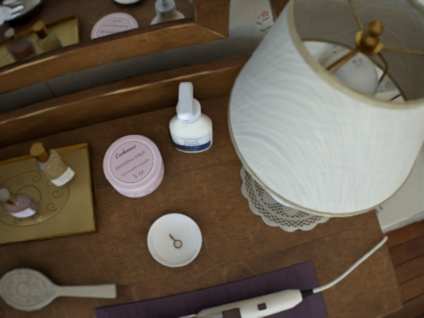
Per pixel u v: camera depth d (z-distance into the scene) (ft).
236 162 1.997
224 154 2.015
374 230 1.841
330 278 1.744
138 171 1.828
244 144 1.191
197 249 1.771
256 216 1.879
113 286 1.634
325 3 1.137
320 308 1.671
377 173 0.980
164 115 2.110
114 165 1.840
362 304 1.682
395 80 1.362
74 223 1.825
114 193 1.922
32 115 1.812
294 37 0.827
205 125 1.796
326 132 0.895
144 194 1.892
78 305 1.676
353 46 1.413
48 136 2.057
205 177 1.962
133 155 1.862
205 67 1.909
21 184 1.906
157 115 2.110
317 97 0.846
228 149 2.027
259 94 1.044
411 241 4.491
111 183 1.806
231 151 2.022
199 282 1.743
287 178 1.097
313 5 1.139
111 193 1.922
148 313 1.661
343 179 1.002
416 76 1.159
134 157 1.858
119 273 1.753
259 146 1.116
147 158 1.856
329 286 1.627
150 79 1.879
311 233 1.841
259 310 1.541
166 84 1.907
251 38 2.178
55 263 1.760
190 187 1.940
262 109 1.043
